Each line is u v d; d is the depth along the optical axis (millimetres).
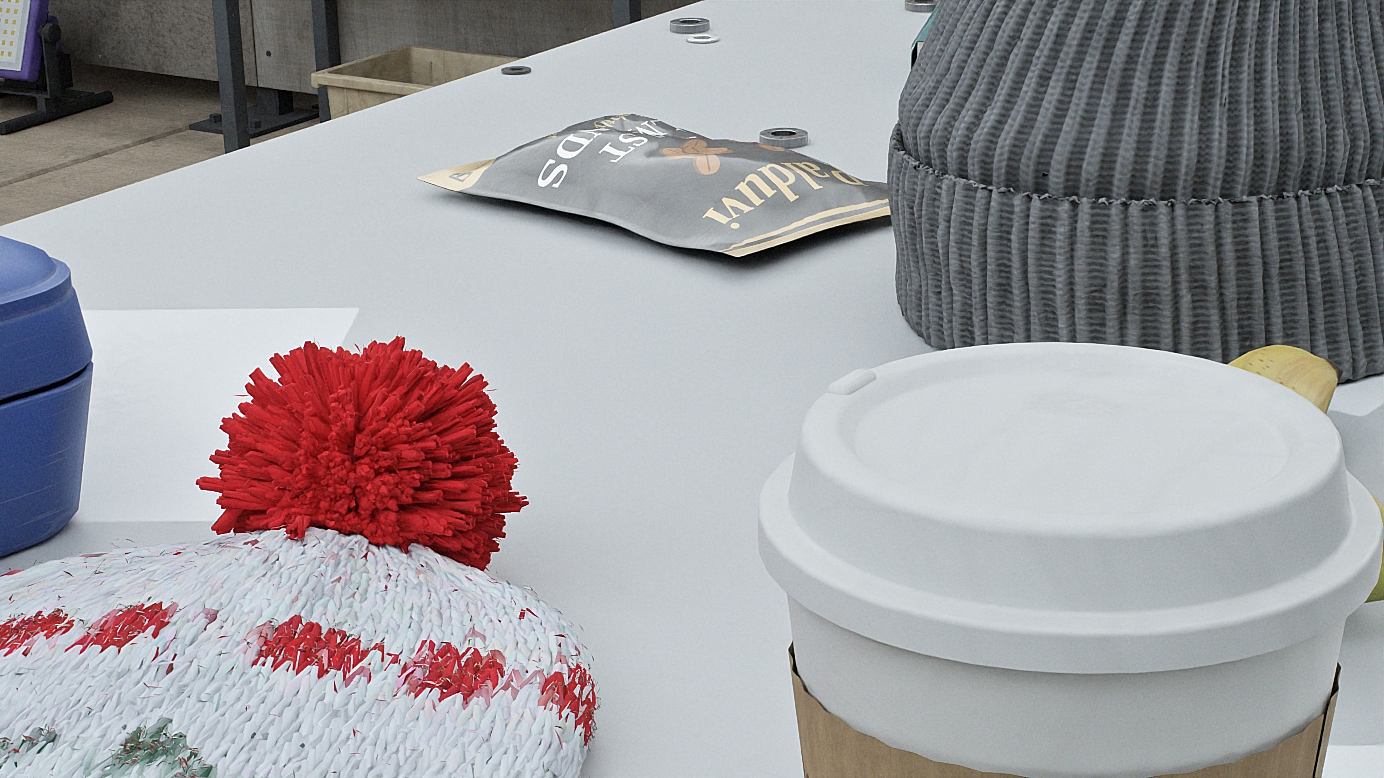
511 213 936
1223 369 381
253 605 534
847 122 1061
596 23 3809
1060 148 716
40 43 4219
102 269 877
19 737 490
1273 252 714
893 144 784
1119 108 717
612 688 559
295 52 4154
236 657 514
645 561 626
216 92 4461
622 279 853
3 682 512
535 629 543
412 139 1048
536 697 513
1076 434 364
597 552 632
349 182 983
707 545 635
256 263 880
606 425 719
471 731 496
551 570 622
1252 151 712
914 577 334
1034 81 727
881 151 1013
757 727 540
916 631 330
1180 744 334
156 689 504
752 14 1287
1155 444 360
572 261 875
